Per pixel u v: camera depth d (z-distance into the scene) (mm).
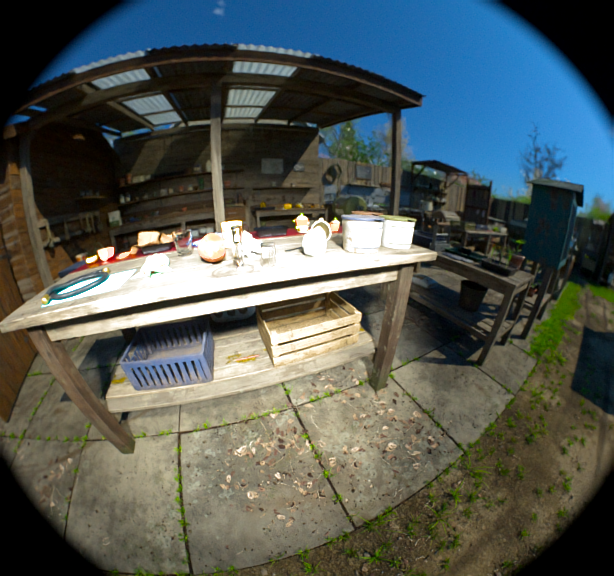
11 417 430
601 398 571
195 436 800
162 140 2685
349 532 462
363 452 766
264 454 761
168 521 419
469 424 802
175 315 545
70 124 1039
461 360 1244
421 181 5209
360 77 1330
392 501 549
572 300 1938
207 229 3296
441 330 1588
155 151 2716
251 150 3396
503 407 836
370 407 991
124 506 405
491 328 1164
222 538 413
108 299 393
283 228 1005
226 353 1033
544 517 257
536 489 383
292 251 730
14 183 618
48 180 1058
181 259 686
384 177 4744
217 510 509
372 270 757
